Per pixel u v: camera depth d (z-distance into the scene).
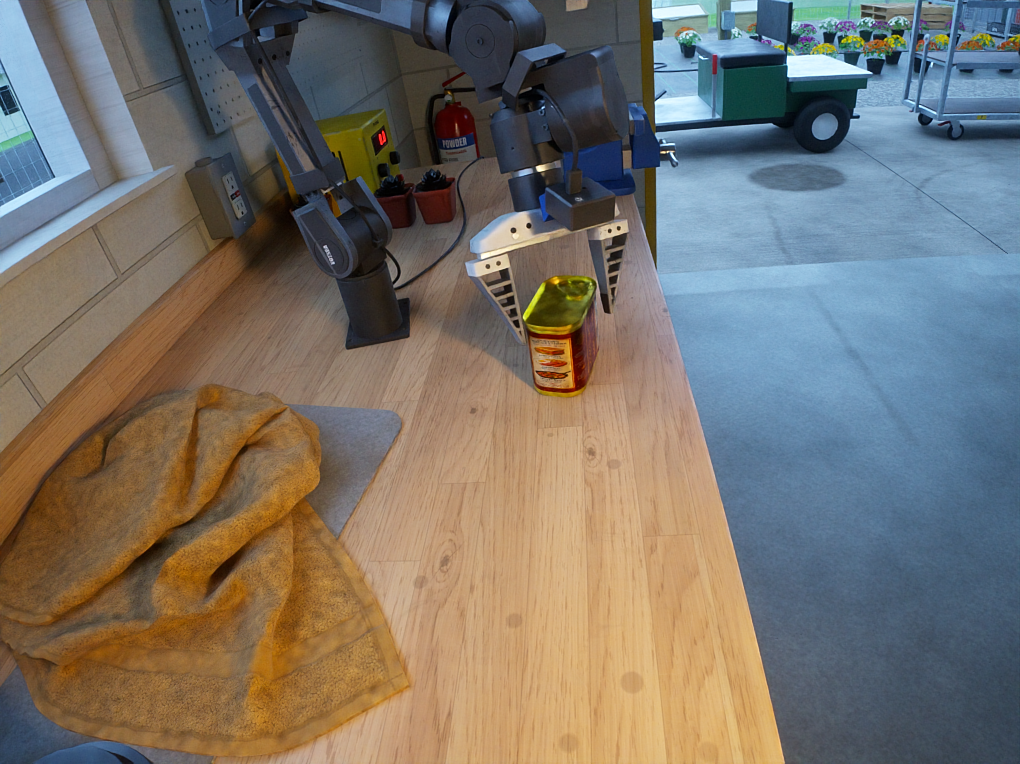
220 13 0.499
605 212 0.453
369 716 0.346
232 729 0.337
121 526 0.478
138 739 0.340
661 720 0.321
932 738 1.004
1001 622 1.153
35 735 0.349
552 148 0.486
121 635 0.386
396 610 0.406
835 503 1.497
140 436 0.541
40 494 0.526
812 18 10.443
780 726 1.085
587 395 0.570
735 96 3.609
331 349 0.715
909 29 7.259
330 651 0.382
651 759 0.305
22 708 0.366
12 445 0.543
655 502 0.451
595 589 0.398
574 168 0.437
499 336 0.681
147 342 0.743
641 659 0.352
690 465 0.477
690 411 0.530
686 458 0.484
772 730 0.305
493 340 0.676
